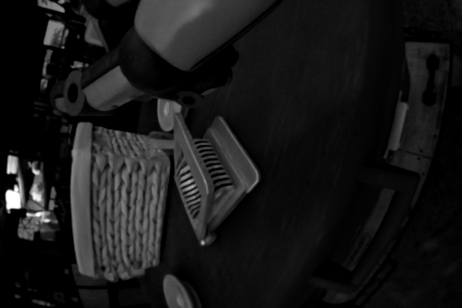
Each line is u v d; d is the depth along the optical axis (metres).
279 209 0.139
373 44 0.116
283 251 0.123
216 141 0.205
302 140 0.140
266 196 0.152
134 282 0.627
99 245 0.214
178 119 0.183
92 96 0.052
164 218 0.288
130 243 0.243
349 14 0.128
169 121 0.284
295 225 0.124
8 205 0.806
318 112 0.135
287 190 0.139
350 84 0.121
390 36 0.127
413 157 0.391
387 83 0.130
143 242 0.255
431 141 0.359
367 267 0.089
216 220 0.176
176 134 0.193
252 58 0.204
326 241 0.110
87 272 0.192
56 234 0.839
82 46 2.539
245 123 0.193
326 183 0.117
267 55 0.188
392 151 0.320
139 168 0.268
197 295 0.175
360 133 0.113
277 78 0.173
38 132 1.627
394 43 0.146
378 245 0.092
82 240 0.198
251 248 0.147
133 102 2.496
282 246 0.125
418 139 0.393
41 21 2.214
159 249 0.268
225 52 0.083
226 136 0.199
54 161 1.119
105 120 2.238
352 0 0.128
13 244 0.953
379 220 0.405
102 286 0.528
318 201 0.117
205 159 0.188
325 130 0.128
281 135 0.157
